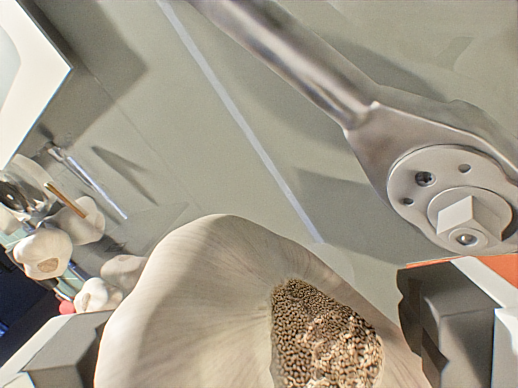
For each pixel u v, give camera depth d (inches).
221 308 1.98
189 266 2.22
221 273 2.21
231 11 3.40
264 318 2.06
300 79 3.55
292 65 3.48
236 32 3.54
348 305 2.59
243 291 2.15
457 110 3.45
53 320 2.46
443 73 3.93
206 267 2.22
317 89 3.53
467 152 3.20
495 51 3.55
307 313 2.12
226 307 2.01
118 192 10.17
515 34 3.38
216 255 2.29
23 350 2.15
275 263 2.45
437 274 2.18
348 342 2.05
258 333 1.98
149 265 2.43
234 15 3.41
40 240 13.22
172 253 2.35
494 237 3.22
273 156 6.14
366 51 4.18
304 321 2.09
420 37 3.80
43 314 79.57
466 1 3.39
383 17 3.84
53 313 76.42
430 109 3.40
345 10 3.97
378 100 3.42
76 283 21.14
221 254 2.30
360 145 3.80
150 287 2.06
